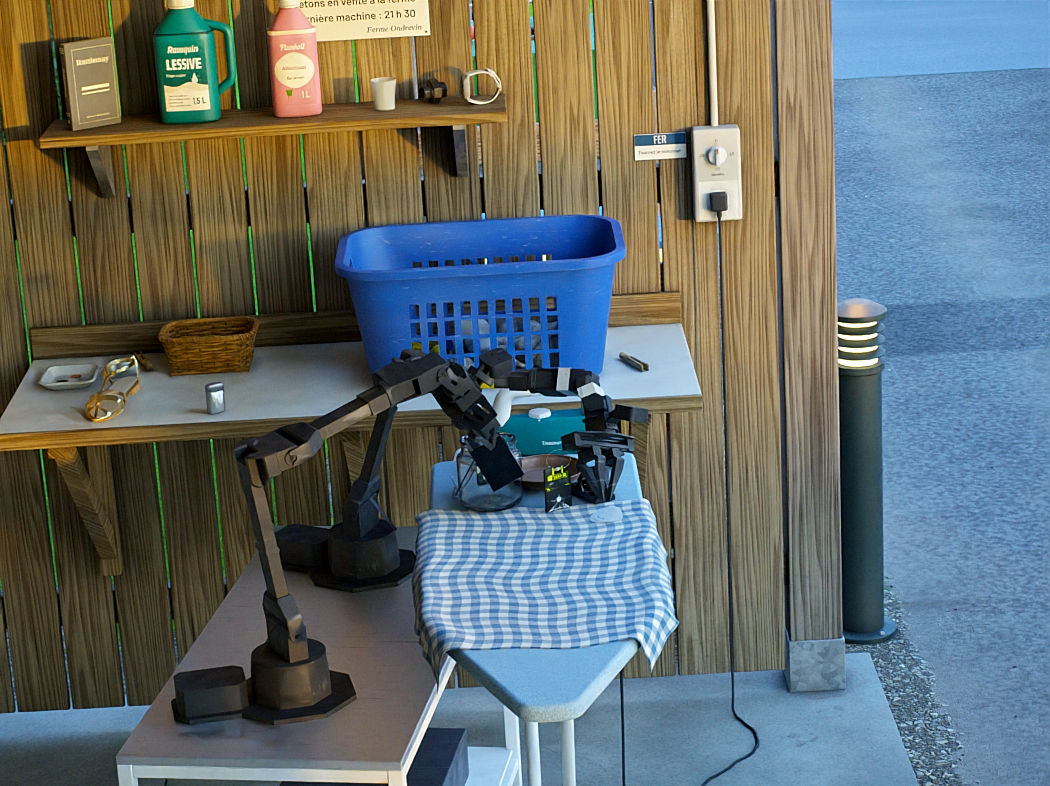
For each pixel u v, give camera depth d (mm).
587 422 4416
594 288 4993
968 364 8032
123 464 5539
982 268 9123
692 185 5371
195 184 5352
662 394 4974
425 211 5398
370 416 4955
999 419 7497
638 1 5250
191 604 5641
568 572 4138
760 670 5713
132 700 5710
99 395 5032
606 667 3772
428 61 5281
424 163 5347
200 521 5582
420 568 4200
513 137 5333
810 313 5460
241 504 5572
